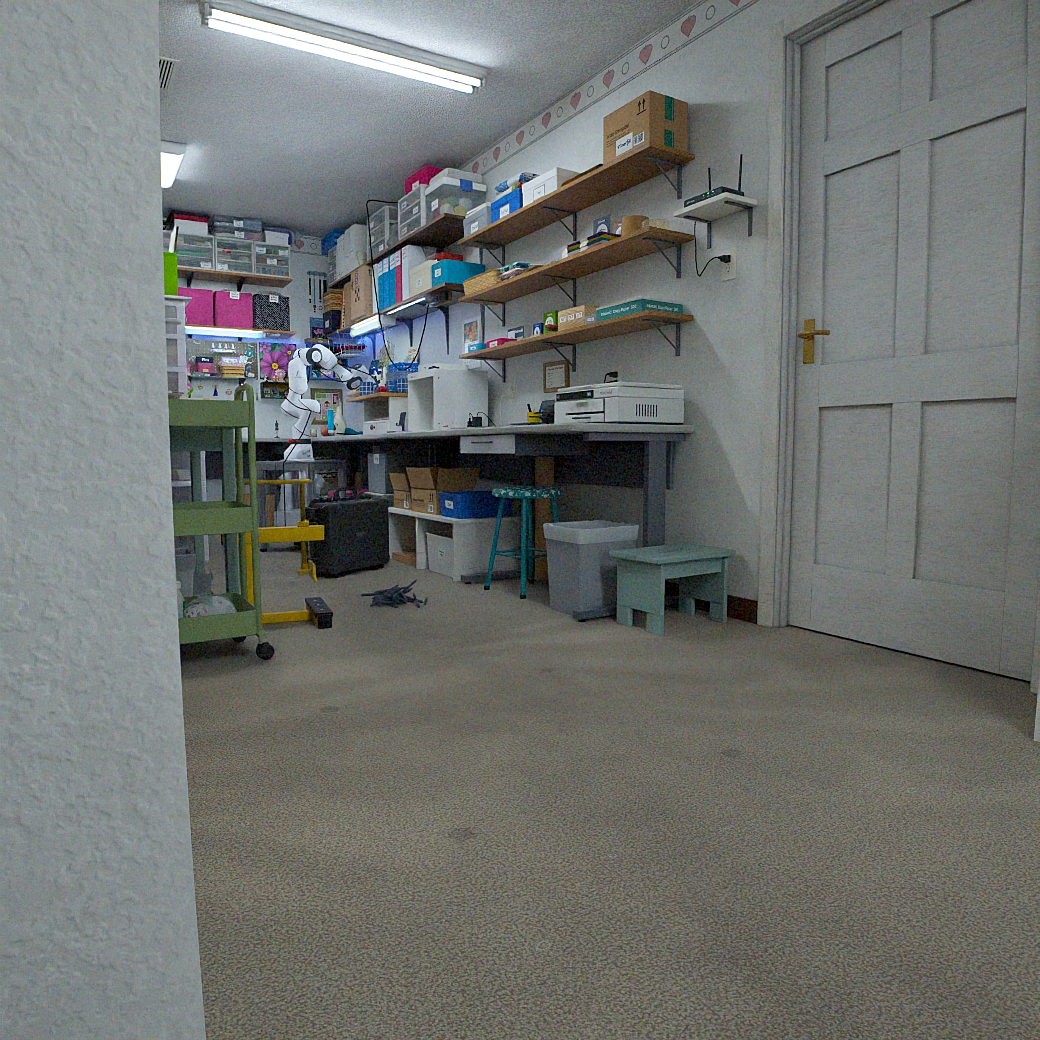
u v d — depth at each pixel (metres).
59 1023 0.397
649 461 2.851
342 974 0.889
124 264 0.386
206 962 0.906
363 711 1.811
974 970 0.878
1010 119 1.940
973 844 1.169
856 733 1.650
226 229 5.444
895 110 2.218
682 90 2.879
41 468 0.374
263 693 1.943
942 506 2.174
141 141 0.384
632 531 2.883
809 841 1.192
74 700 0.391
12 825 0.379
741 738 1.631
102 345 0.384
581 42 3.083
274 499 5.647
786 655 2.288
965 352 2.077
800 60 2.474
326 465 4.629
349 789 1.390
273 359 5.867
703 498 2.913
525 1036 0.792
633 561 2.635
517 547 3.769
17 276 0.361
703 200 2.633
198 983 0.436
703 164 2.811
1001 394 2.000
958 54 2.043
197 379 5.608
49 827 0.389
